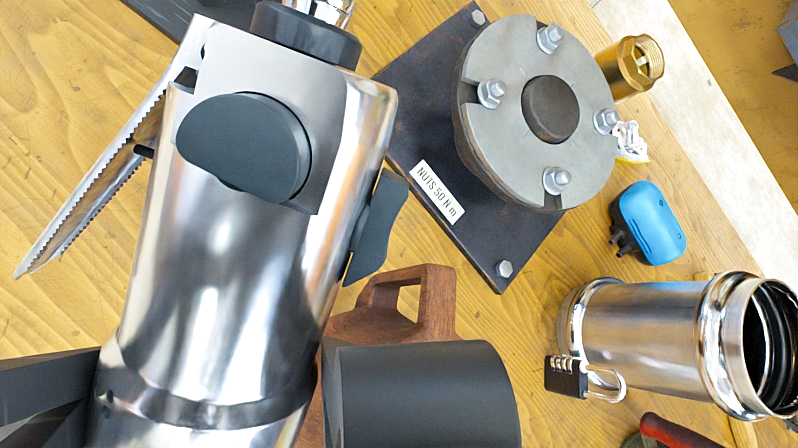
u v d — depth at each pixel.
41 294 0.323
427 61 0.484
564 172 0.395
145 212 0.085
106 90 0.358
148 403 0.087
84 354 0.098
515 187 0.391
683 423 0.607
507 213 0.506
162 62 0.379
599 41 0.634
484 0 0.548
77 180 0.341
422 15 0.504
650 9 2.174
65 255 0.332
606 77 0.506
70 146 0.342
